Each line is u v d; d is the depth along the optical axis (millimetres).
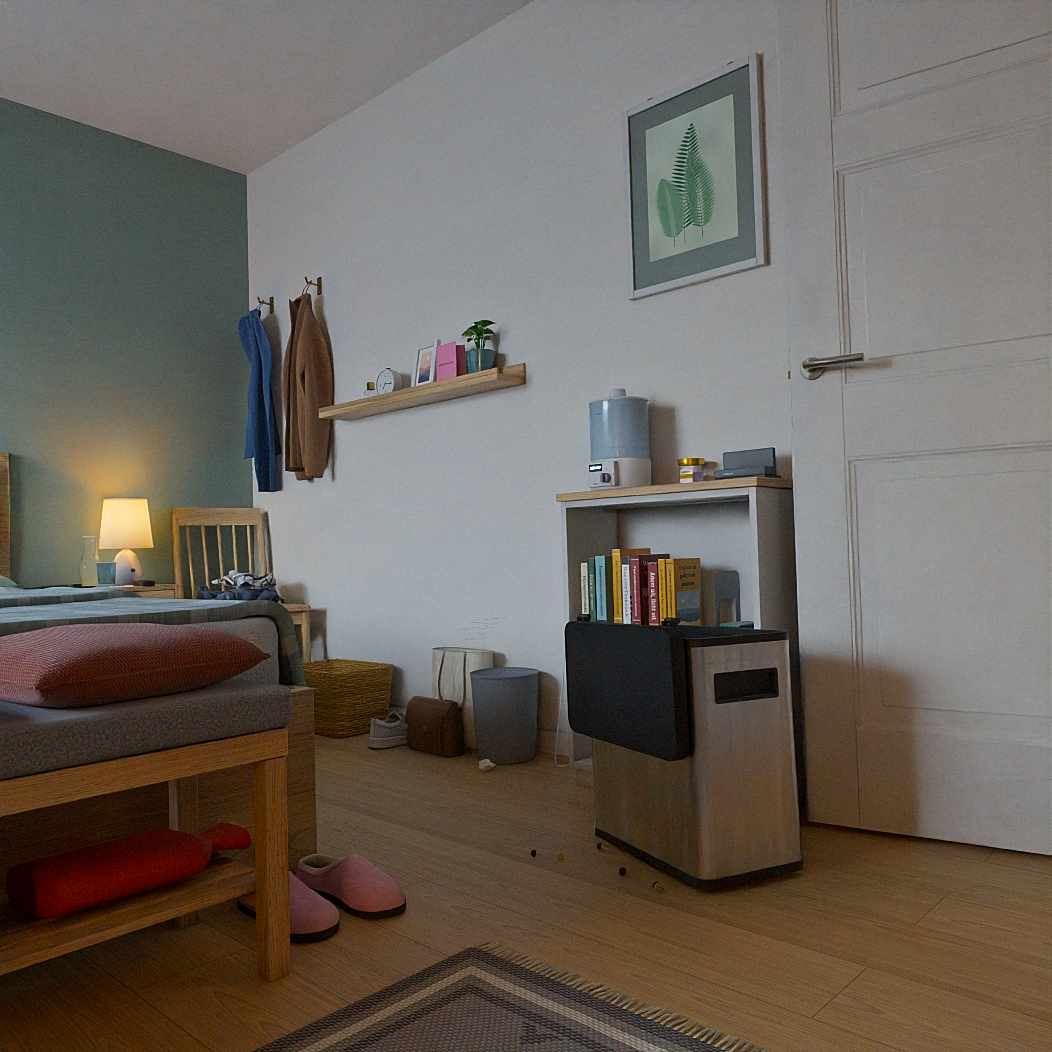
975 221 1851
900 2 1936
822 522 2013
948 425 1871
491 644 3017
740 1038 1165
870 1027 1182
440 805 2281
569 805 2247
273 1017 1253
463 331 3116
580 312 2750
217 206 4026
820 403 2017
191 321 3912
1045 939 1424
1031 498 1791
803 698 2033
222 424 3999
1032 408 1787
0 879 1425
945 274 1882
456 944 1469
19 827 1448
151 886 1325
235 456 4039
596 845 1939
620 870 1753
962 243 1864
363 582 3514
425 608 3255
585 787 2412
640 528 2566
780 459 2289
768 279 2313
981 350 1848
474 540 3076
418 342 3284
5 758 1093
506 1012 1237
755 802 1686
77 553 3522
